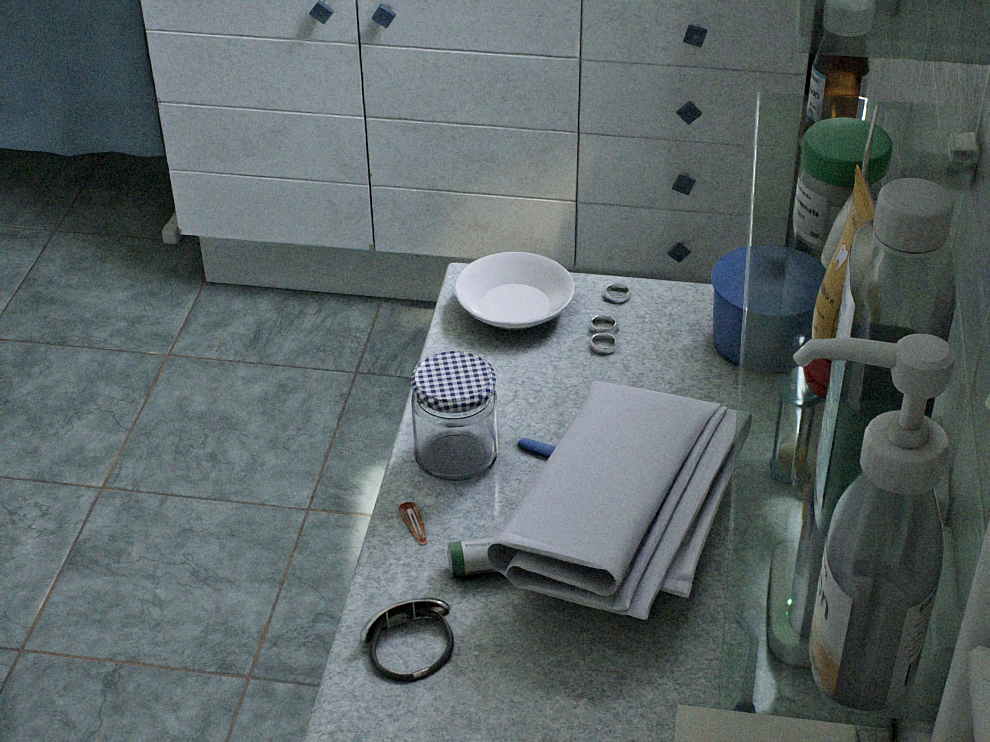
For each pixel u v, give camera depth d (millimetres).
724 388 1355
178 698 2173
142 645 2246
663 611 1163
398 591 1180
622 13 2371
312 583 2333
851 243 746
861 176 740
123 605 2304
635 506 1145
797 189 886
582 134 2515
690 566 1138
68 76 2858
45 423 2612
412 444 1305
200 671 2211
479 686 1111
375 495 2474
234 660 2223
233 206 2713
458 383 1232
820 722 871
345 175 2636
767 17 2339
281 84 2543
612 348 1390
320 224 2709
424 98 2518
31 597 2318
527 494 1171
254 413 2626
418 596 1176
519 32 2418
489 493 1259
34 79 2878
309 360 2731
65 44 2820
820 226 878
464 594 1177
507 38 2428
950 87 1111
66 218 3072
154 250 2986
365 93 2529
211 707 2161
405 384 2679
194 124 2618
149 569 2358
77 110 2905
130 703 2167
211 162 2662
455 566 1174
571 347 1400
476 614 1162
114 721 2144
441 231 2678
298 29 2474
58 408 2641
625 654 1132
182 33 2513
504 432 1315
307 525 2425
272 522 2431
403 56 2476
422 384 1231
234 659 2225
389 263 2813
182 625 2274
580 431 1229
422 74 2491
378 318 2819
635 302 1449
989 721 405
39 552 2388
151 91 2858
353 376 2698
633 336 1411
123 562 2370
